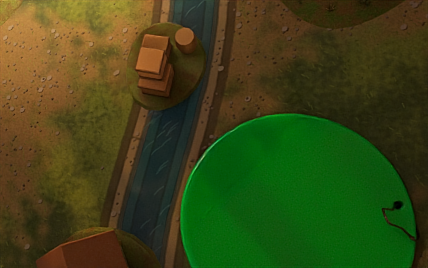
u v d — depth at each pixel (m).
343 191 0.451
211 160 0.491
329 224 0.448
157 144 0.519
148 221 0.502
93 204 0.521
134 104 0.536
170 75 0.510
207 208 0.482
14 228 0.536
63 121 0.552
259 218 0.466
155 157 0.517
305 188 0.461
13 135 0.563
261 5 0.528
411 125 0.464
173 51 0.536
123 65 0.551
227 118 0.508
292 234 0.455
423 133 0.460
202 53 0.528
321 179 0.459
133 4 0.566
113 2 0.573
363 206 0.444
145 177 0.514
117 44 0.559
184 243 0.481
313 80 0.496
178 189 0.503
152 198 0.507
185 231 0.483
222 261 0.467
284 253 0.454
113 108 0.541
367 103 0.478
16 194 0.545
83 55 0.566
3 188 0.550
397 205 0.438
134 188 0.514
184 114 0.520
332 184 0.455
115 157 0.527
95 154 0.534
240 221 0.471
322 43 0.503
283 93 0.500
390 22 0.491
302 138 0.471
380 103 0.475
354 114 0.479
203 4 0.545
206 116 0.514
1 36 0.599
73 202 0.527
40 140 0.553
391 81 0.478
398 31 0.487
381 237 0.434
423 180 0.450
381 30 0.491
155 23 0.553
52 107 0.560
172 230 0.494
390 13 0.493
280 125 0.480
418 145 0.458
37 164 0.547
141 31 0.555
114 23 0.566
